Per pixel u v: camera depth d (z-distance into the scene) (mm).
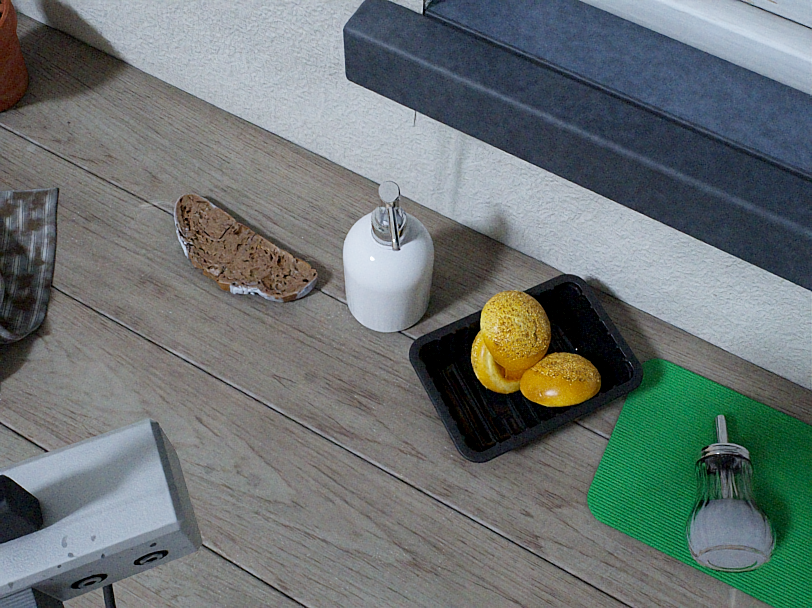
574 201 795
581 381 763
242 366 837
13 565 162
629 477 794
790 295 746
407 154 866
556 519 779
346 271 792
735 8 669
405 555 760
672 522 777
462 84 670
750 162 639
